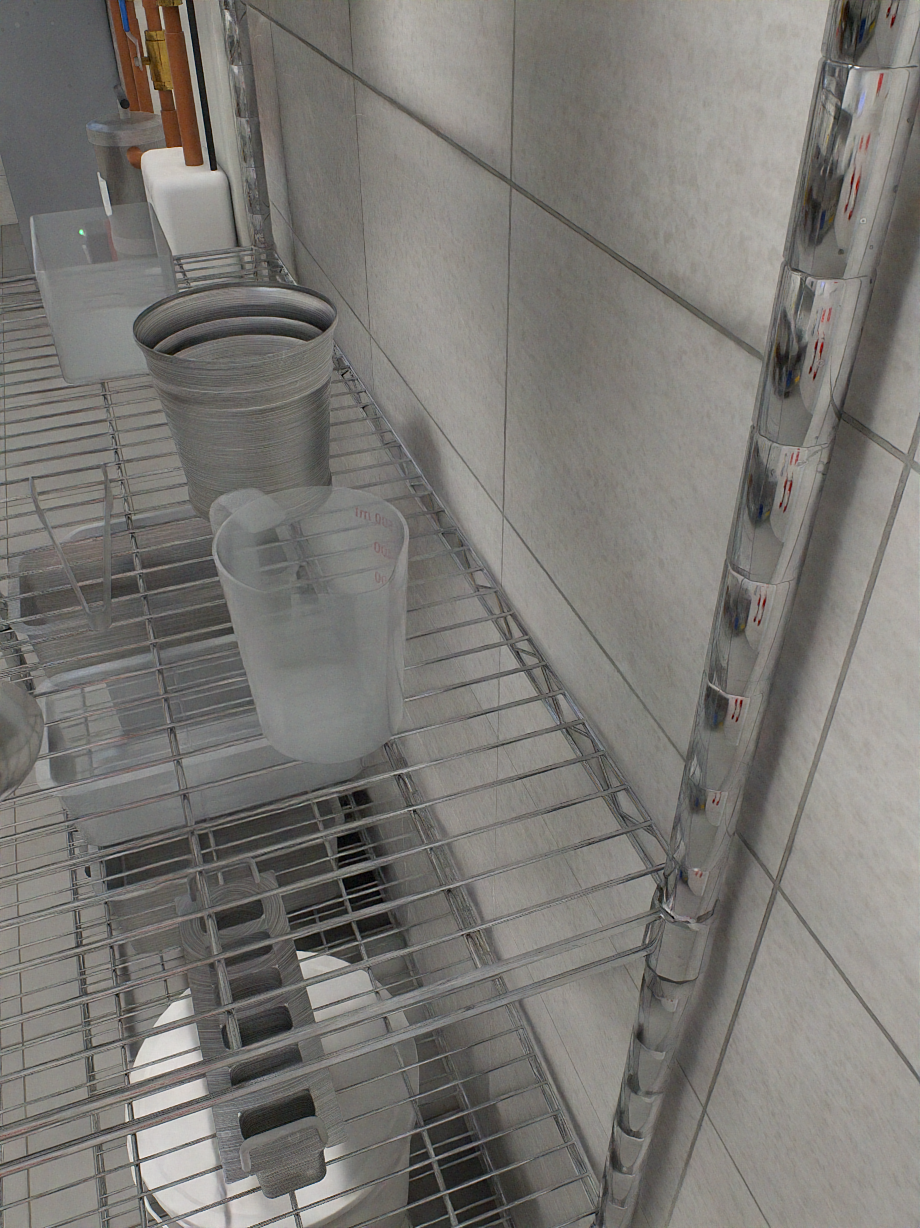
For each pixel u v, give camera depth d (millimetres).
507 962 425
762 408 293
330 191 872
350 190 807
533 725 670
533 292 511
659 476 430
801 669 362
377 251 772
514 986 886
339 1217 869
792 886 401
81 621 1088
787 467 296
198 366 593
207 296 687
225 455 642
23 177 3286
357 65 712
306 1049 707
